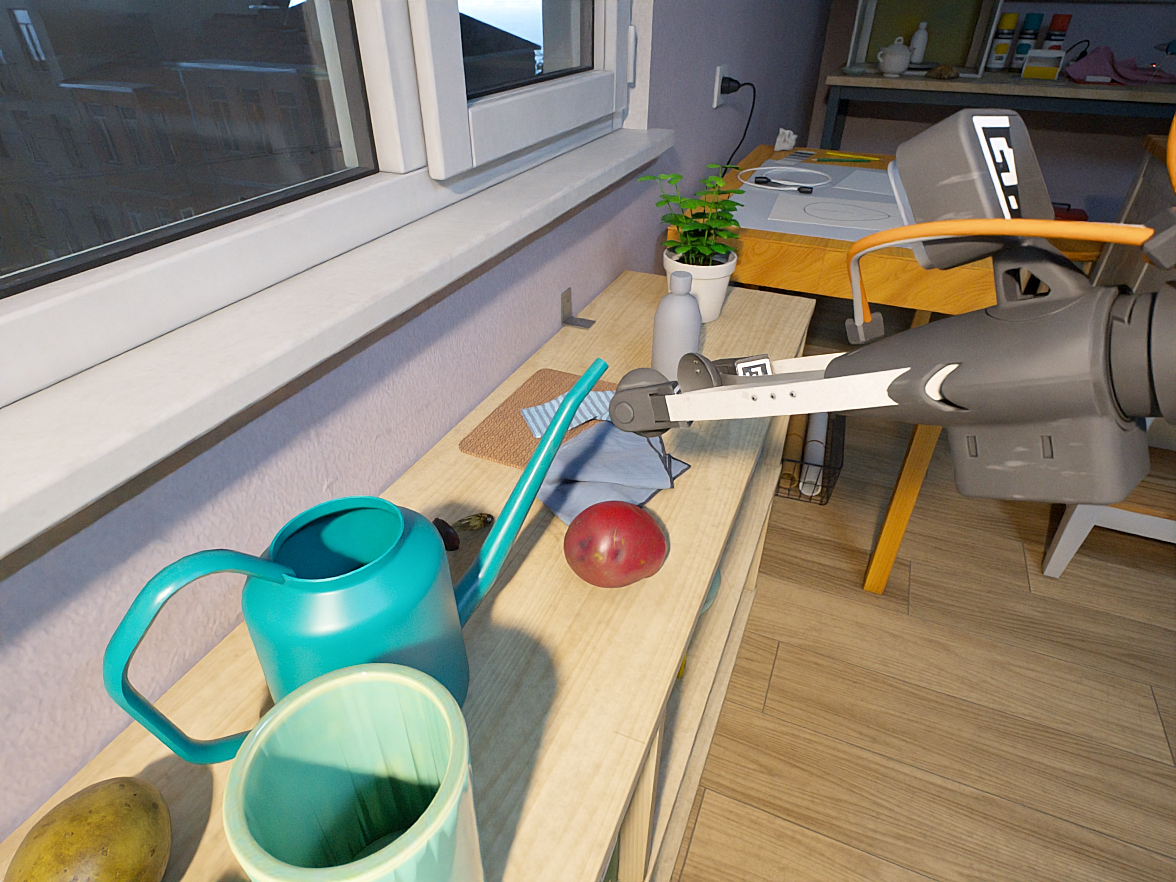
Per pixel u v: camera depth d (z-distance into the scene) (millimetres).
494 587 580
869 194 1524
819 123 3273
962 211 219
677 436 775
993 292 1143
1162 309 198
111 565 439
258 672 507
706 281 984
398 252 638
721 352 953
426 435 750
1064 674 1405
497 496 683
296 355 486
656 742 543
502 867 397
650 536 560
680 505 673
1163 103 2293
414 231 692
